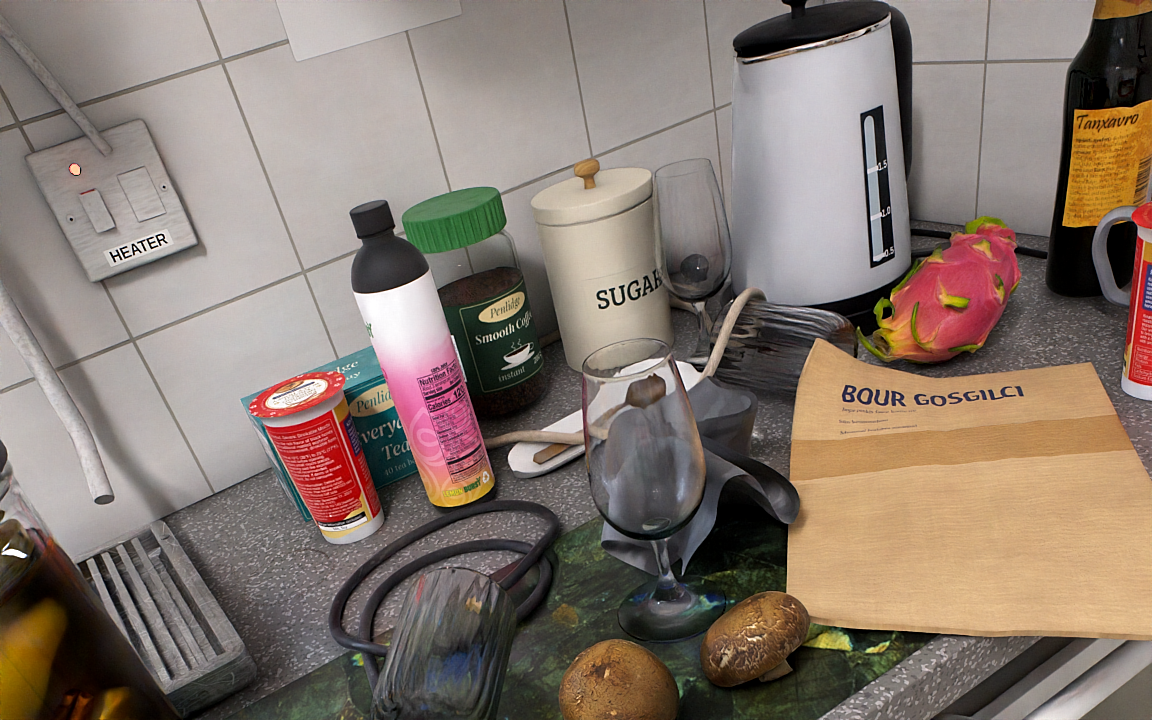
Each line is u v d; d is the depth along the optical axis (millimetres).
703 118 909
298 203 748
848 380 675
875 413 661
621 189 752
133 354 733
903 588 508
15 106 627
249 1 670
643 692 452
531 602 576
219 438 799
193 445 790
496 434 790
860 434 646
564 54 809
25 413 712
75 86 639
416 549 671
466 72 772
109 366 728
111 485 769
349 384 709
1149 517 518
